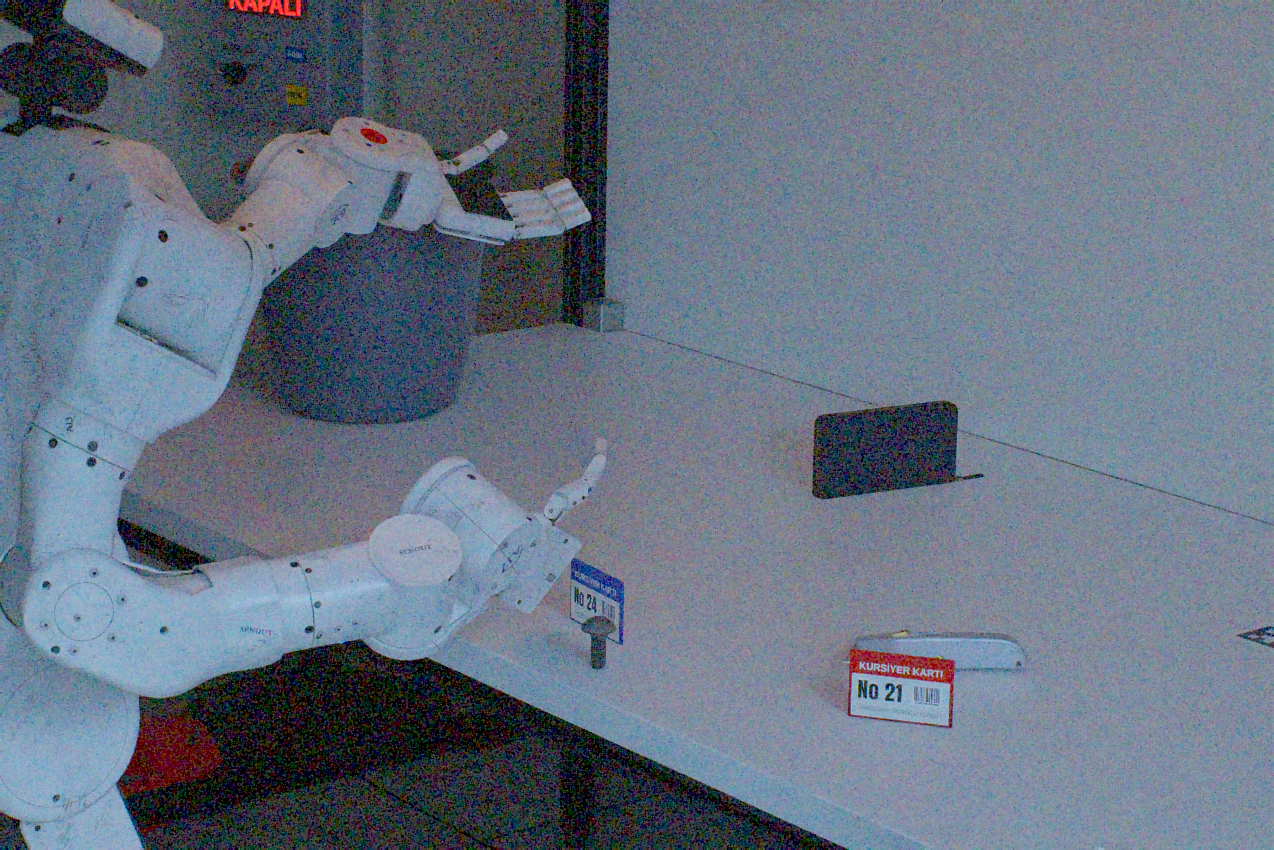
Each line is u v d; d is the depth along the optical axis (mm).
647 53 4062
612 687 2851
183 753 4423
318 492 3430
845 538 3299
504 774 4630
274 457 3560
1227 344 3384
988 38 3592
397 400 3687
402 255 3617
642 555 3231
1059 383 3583
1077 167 3515
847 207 3813
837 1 3775
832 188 3829
